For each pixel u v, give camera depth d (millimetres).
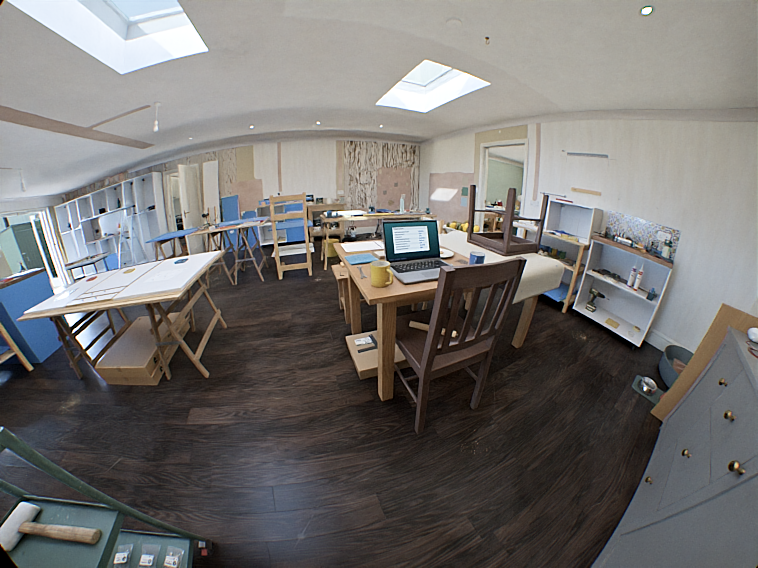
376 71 1674
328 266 3369
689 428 289
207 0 397
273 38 935
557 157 2202
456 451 887
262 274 3038
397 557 419
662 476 259
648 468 382
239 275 2989
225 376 1251
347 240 4038
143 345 1097
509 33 836
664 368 883
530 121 2388
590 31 511
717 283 638
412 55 1359
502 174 6568
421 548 451
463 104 2405
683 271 968
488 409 1113
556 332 1753
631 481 413
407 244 1174
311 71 1564
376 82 1930
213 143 3316
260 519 494
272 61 1246
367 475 782
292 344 1670
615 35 434
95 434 442
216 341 1582
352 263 1185
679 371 777
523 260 780
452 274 666
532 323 1927
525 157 2674
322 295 2484
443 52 1263
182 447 680
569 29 579
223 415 963
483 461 811
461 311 2189
